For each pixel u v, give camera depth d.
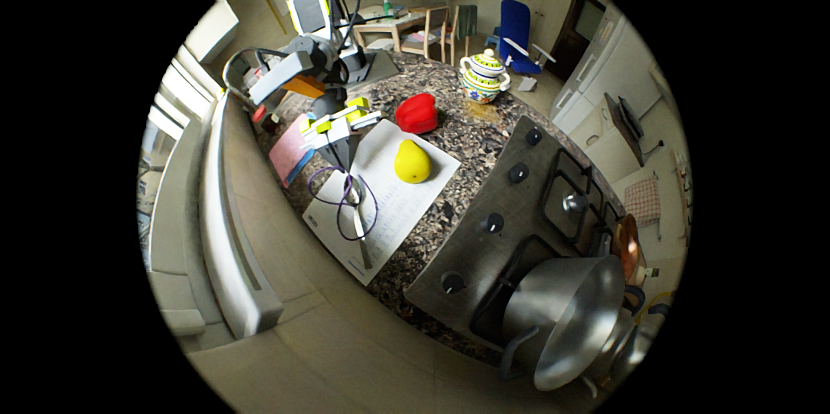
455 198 0.289
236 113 0.362
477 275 0.245
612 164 0.562
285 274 0.142
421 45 1.174
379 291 0.256
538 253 0.242
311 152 0.341
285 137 0.366
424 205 0.289
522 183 0.279
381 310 0.231
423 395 0.085
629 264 0.129
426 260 0.265
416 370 0.126
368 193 0.304
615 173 0.569
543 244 0.232
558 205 0.260
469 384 0.121
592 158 0.721
